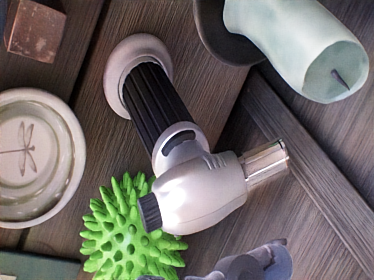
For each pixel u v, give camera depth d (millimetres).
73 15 426
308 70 212
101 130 475
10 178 451
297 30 215
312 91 221
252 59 278
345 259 411
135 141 492
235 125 547
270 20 229
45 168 459
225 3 258
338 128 436
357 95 427
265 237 479
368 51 425
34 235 493
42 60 404
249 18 243
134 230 438
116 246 445
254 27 239
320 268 428
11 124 433
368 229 386
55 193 464
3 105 421
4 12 253
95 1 428
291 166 458
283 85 503
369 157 409
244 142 532
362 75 216
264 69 526
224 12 259
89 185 493
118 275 439
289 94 495
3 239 483
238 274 228
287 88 498
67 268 513
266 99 499
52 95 420
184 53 475
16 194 458
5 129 433
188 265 569
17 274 495
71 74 444
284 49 220
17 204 458
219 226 541
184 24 464
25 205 461
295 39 214
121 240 441
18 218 456
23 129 439
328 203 420
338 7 456
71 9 423
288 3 226
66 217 497
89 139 474
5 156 442
